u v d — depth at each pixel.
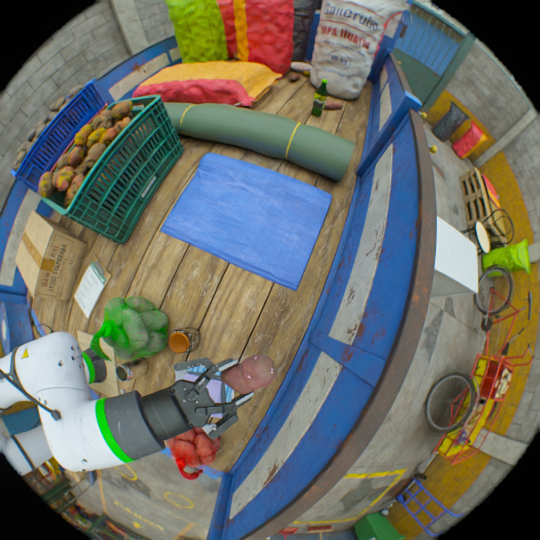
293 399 0.429
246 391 0.262
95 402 0.145
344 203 0.656
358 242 0.490
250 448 0.490
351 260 0.495
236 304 0.587
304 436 0.270
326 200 0.618
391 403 0.170
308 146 0.560
